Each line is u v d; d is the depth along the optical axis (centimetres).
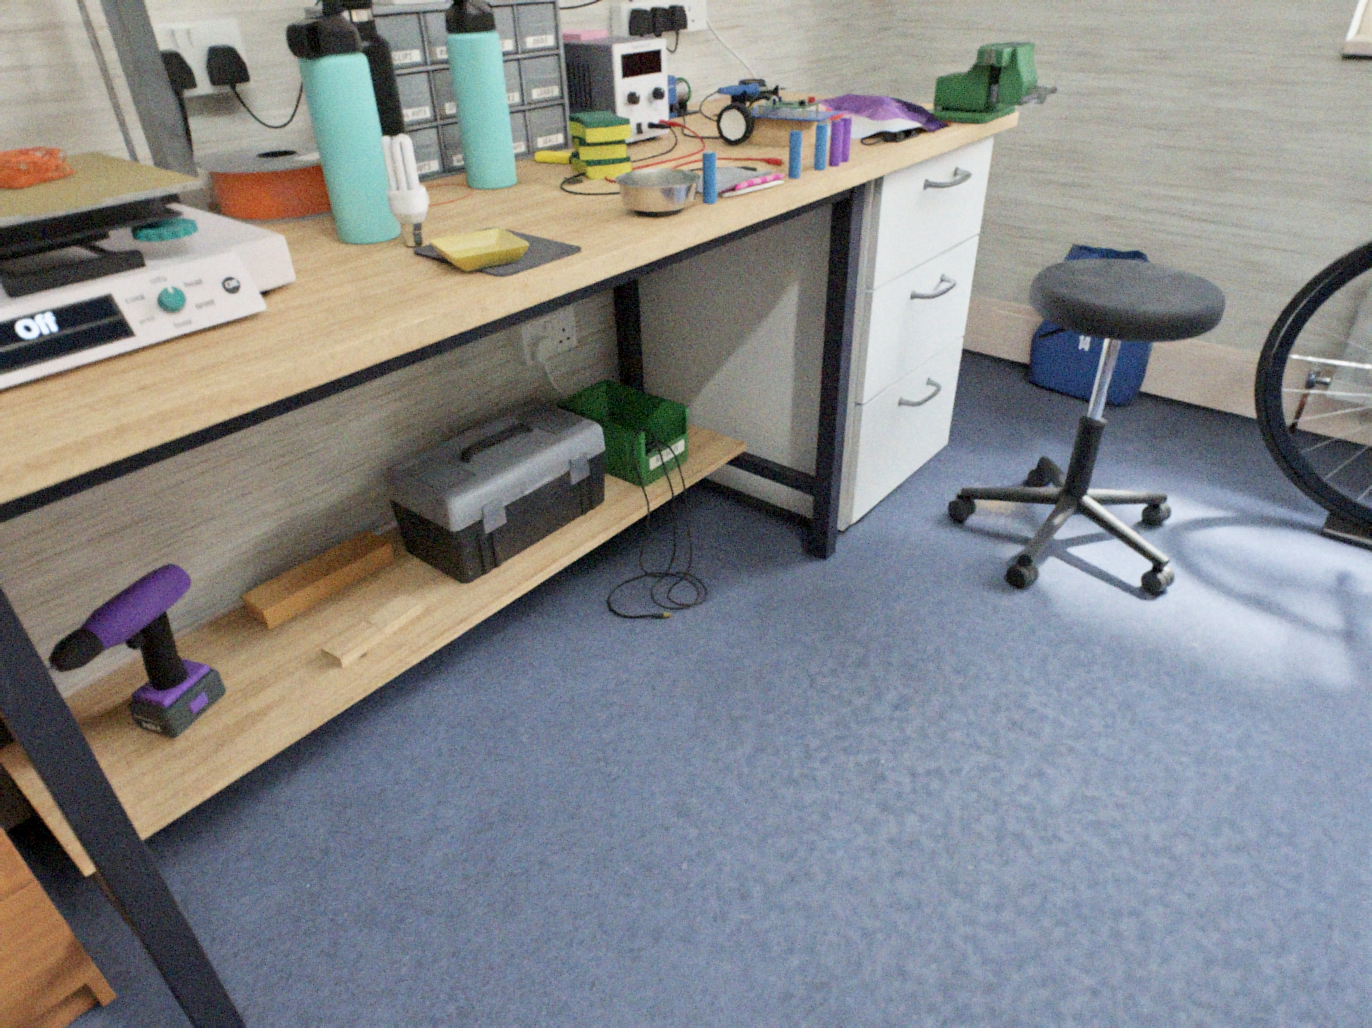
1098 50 224.8
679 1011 108.5
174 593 118.7
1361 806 131.7
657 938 116.5
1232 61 208.7
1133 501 189.4
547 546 160.1
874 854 126.5
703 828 130.9
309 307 87.8
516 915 119.7
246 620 144.1
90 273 77.2
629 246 103.4
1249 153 214.4
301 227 113.6
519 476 151.0
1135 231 237.5
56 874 126.5
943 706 150.6
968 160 174.0
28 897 96.7
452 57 120.5
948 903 119.9
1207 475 212.9
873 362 170.7
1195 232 228.8
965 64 246.3
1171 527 194.6
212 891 123.7
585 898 121.6
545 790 137.4
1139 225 236.3
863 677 157.0
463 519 144.1
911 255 168.3
